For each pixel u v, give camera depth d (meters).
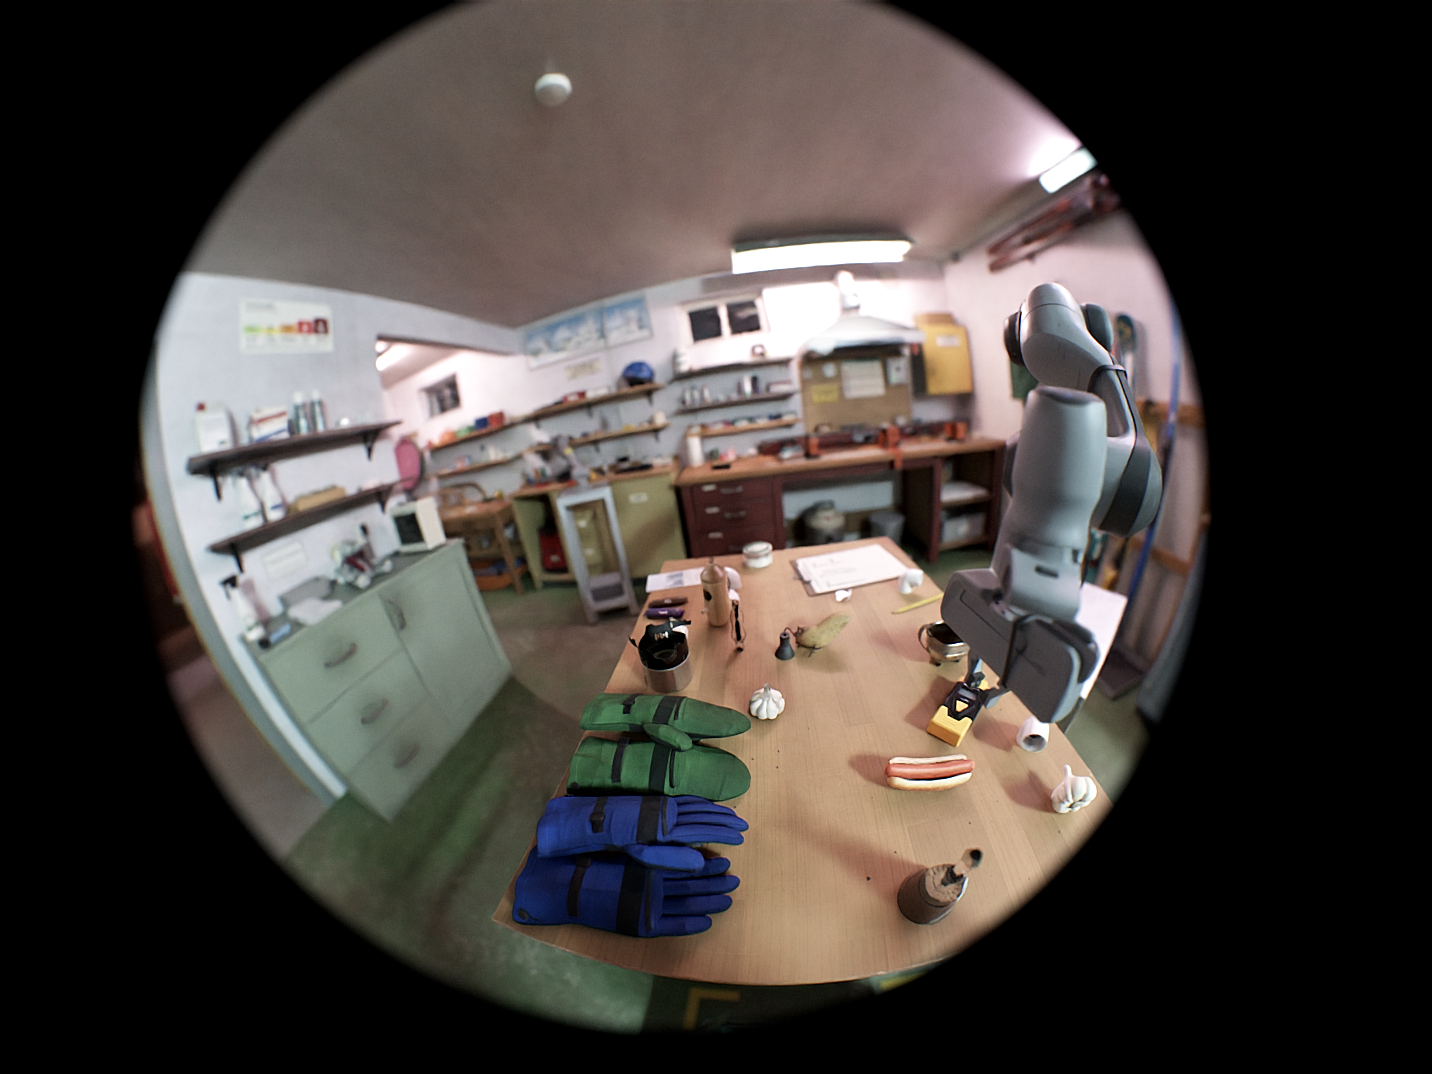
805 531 2.718
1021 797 0.197
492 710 1.461
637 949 0.169
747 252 1.753
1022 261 1.110
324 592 0.957
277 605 0.819
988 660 0.236
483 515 2.639
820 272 2.197
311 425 1.060
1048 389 0.177
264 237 0.508
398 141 0.513
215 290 0.479
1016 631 0.200
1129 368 0.621
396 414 3.273
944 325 1.937
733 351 2.500
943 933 0.102
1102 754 0.410
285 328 0.862
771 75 0.553
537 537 2.996
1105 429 0.137
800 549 1.111
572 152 0.857
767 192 1.275
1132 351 0.584
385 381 2.883
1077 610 0.135
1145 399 0.557
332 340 1.131
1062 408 0.158
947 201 1.126
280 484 0.903
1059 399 0.161
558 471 3.038
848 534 2.692
